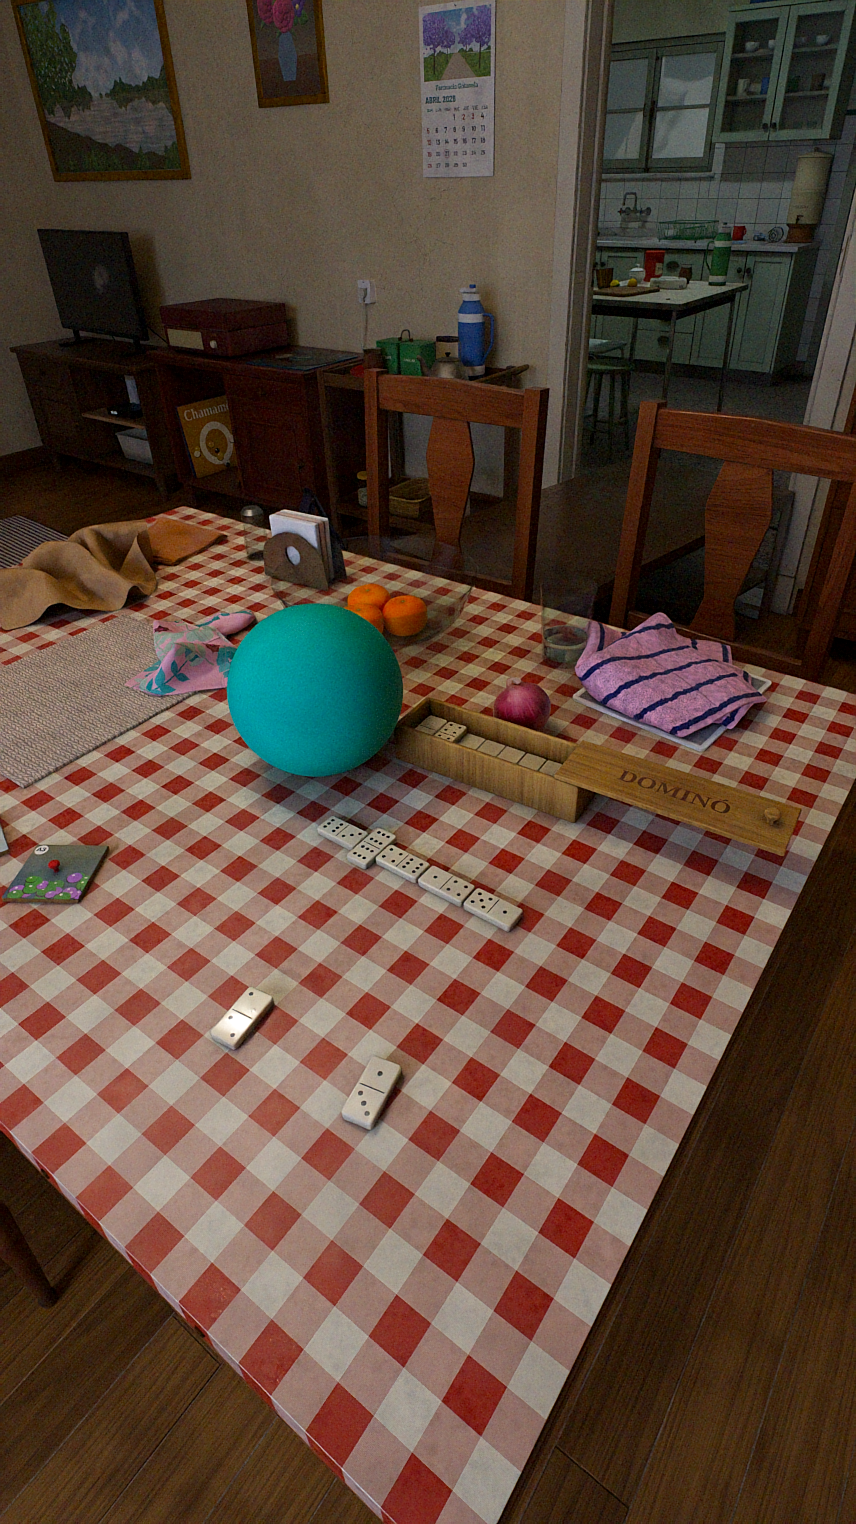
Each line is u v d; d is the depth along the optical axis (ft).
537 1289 1.525
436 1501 1.283
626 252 19.496
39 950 2.217
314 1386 1.408
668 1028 1.987
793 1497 3.120
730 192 19.301
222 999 2.076
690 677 3.150
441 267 9.847
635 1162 1.719
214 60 10.323
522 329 9.617
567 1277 1.541
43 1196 4.088
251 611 3.931
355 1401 1.389
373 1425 1.362
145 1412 3.364
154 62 10.833
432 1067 1.909
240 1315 1.497
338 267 10.698
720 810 2.401
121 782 2.833
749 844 2.299
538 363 9.701
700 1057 1.920
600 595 6.674
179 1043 1.972
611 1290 1.539
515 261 9.281
